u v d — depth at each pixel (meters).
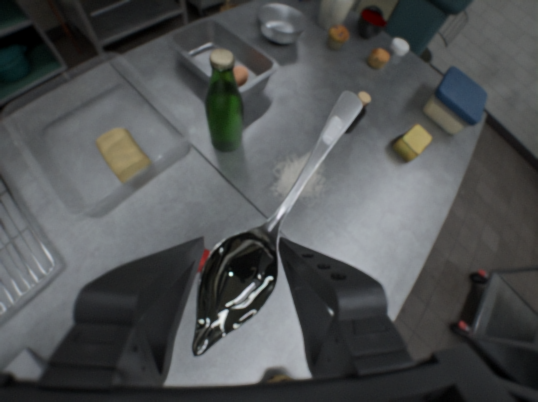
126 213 0.383
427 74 0.716
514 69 1.727
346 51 0.675
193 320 0.339
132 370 0.057
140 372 0.062
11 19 1.028
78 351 0.051
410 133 0.524
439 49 2.082
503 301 1.218
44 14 1.461
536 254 1.634
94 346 0.053
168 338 0.086
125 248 0.361
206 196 0.420
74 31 1.637
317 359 0.090
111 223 0.372
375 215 0.465
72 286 0.324
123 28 1.495
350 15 0.778
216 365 0.320
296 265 0.109
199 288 0.119
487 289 1.241
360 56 0.678
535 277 1.543
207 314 0.119
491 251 1.557
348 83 0.614
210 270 0.132
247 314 0.125
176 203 0.405
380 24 0.703
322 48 0.659
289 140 0.501
